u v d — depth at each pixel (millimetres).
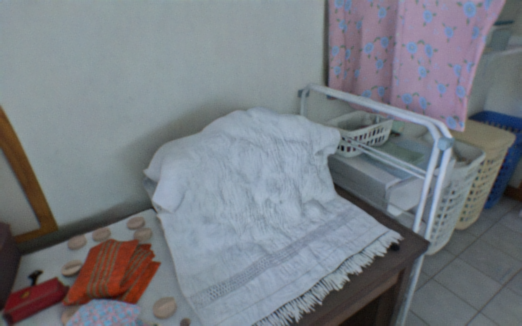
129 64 801
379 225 786
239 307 584
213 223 688
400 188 1043
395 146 1213
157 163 654
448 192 1520
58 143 775
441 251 1722
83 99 771
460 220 1905
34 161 758
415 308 1406
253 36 966
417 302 1434
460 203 1586
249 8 924
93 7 706
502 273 1562
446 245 1762
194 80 915
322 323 579
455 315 1360
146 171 659
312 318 566
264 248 712
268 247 719
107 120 823
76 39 712
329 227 789
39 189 773
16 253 679
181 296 611
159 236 768
